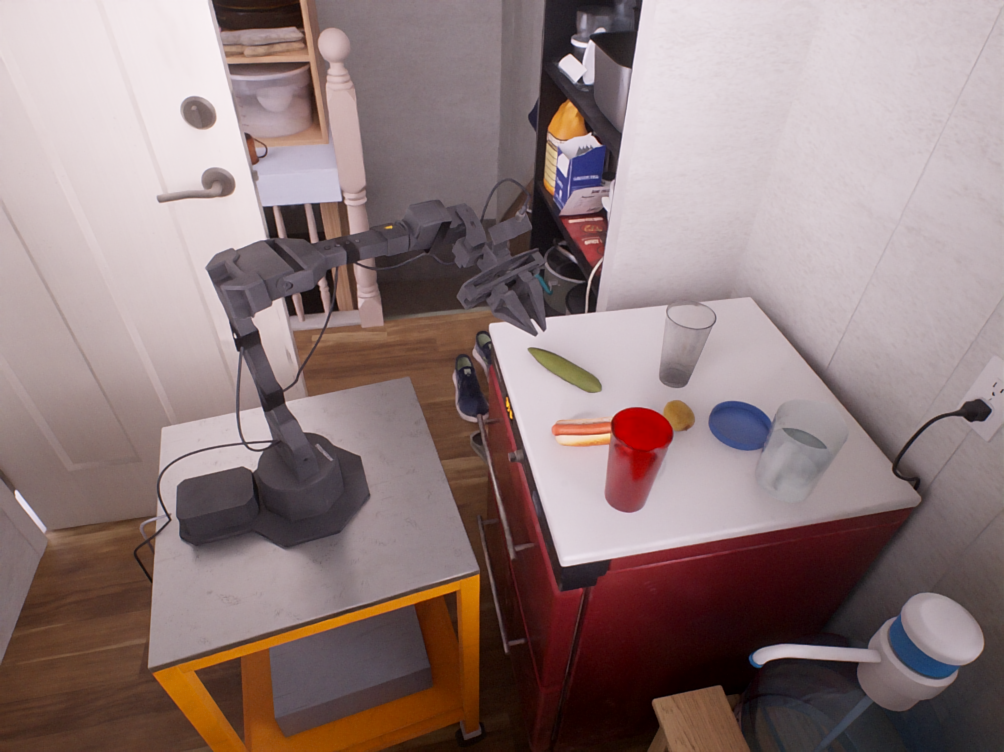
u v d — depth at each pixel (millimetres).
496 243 894
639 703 1332
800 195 1261
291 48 2210
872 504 971
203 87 1191
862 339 1136
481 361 2477
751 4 1114
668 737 1000
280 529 1018
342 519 1035
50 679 1573
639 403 1122
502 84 3781
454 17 3551
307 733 1296
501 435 1292
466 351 2561
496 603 1363
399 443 1173
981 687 975
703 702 1041
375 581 964
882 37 1017
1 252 1327
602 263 1525
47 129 1194
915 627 765
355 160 2192
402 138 3935
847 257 1149
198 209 1340
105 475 1779
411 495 1086
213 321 1524
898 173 1017
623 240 1387
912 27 960
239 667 1607
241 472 1044
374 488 1095
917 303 1010
